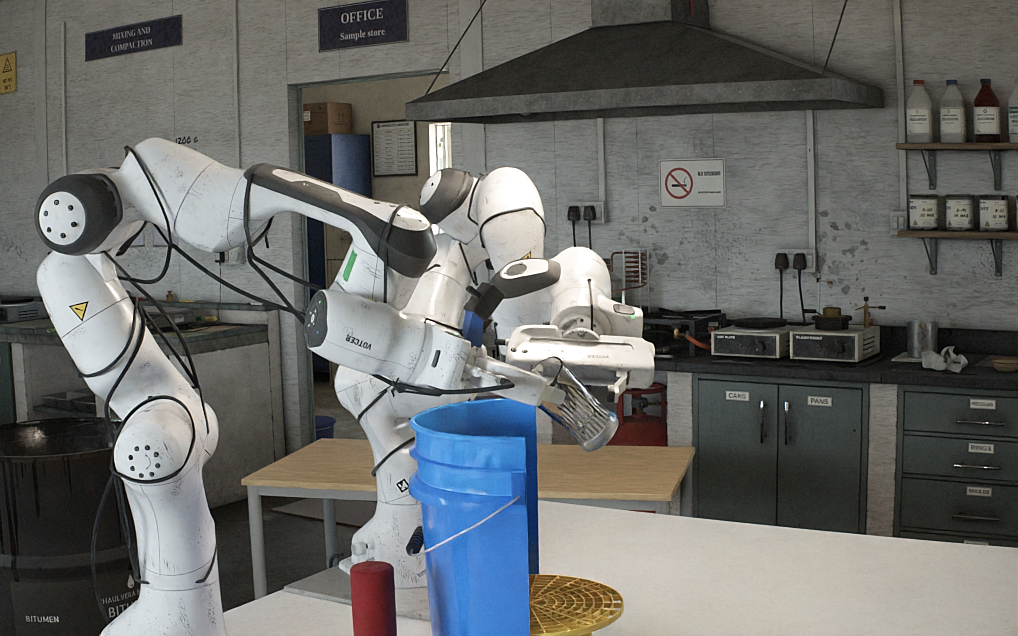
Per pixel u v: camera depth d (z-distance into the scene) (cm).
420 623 199.3
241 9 650.8
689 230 524.9
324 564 523.5
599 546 239.8
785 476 448.4
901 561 219.5
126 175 160.6
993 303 456.7
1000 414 401.9
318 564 523.7
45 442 366.6
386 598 156.7
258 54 647.1
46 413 692.2
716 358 471.6
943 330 466.0
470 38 573.2
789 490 448.0
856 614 193.5
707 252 521.4
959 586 202.9
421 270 158.1
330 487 350.2
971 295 461.3
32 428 364.3
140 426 160.0
